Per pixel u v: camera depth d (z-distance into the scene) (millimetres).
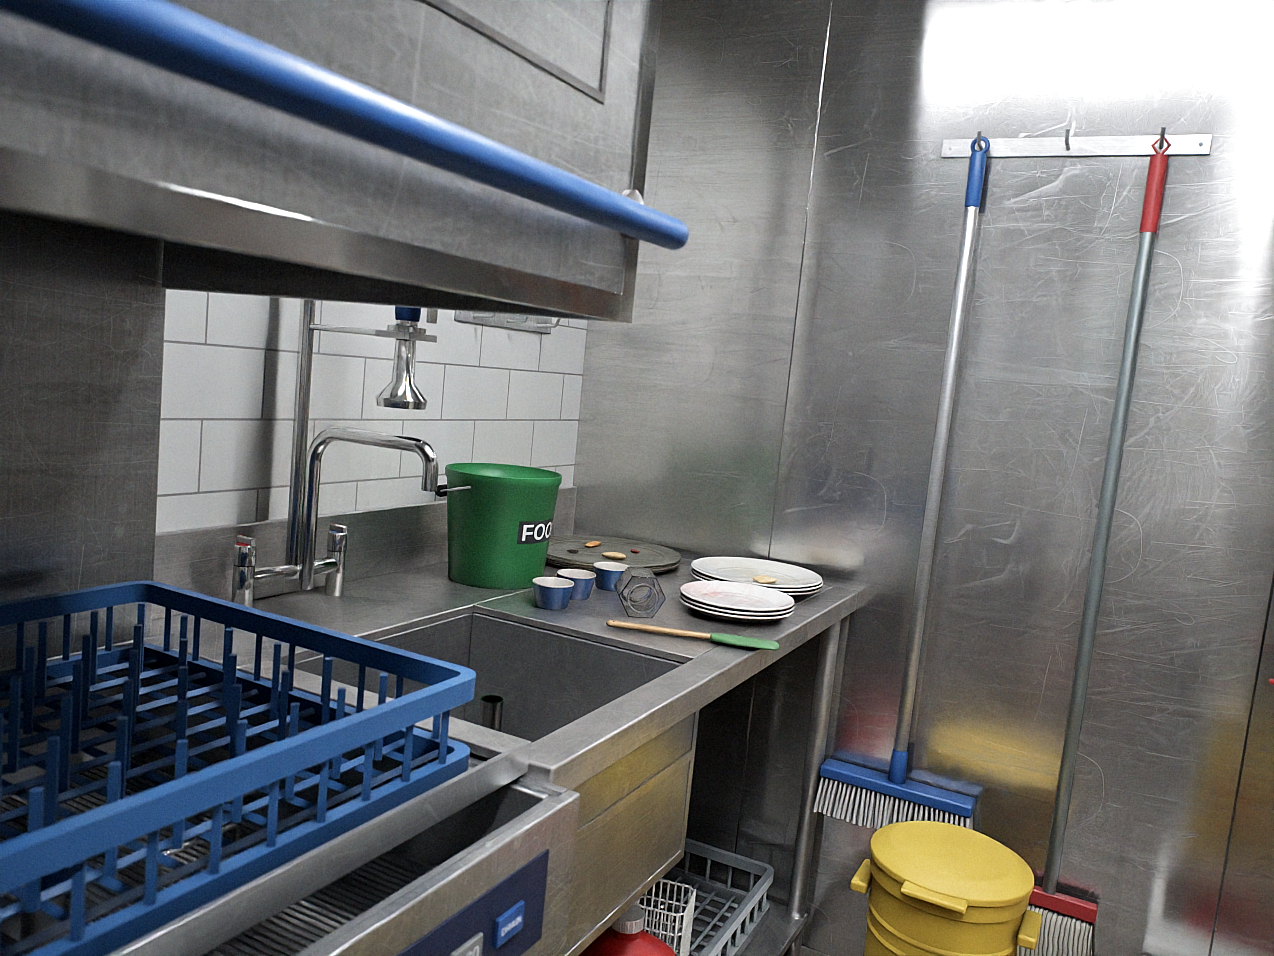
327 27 555
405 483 1784
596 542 2132
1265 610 1680
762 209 2057
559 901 959
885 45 1924
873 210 1951
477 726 1075
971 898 1540
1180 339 1718
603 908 1238
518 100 719
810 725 2025
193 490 1388
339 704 877
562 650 1522
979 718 1908
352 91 484
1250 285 1666
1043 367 1822
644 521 2225
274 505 1521
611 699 1485
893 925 1615
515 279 741
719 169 2097
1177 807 1758
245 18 507
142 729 949
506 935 866
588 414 2278
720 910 2032
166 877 694
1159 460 1742
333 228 575
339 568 1561
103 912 650
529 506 1704
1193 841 1749
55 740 716
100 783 826
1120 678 1790
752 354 2085
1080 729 1826
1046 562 1837
